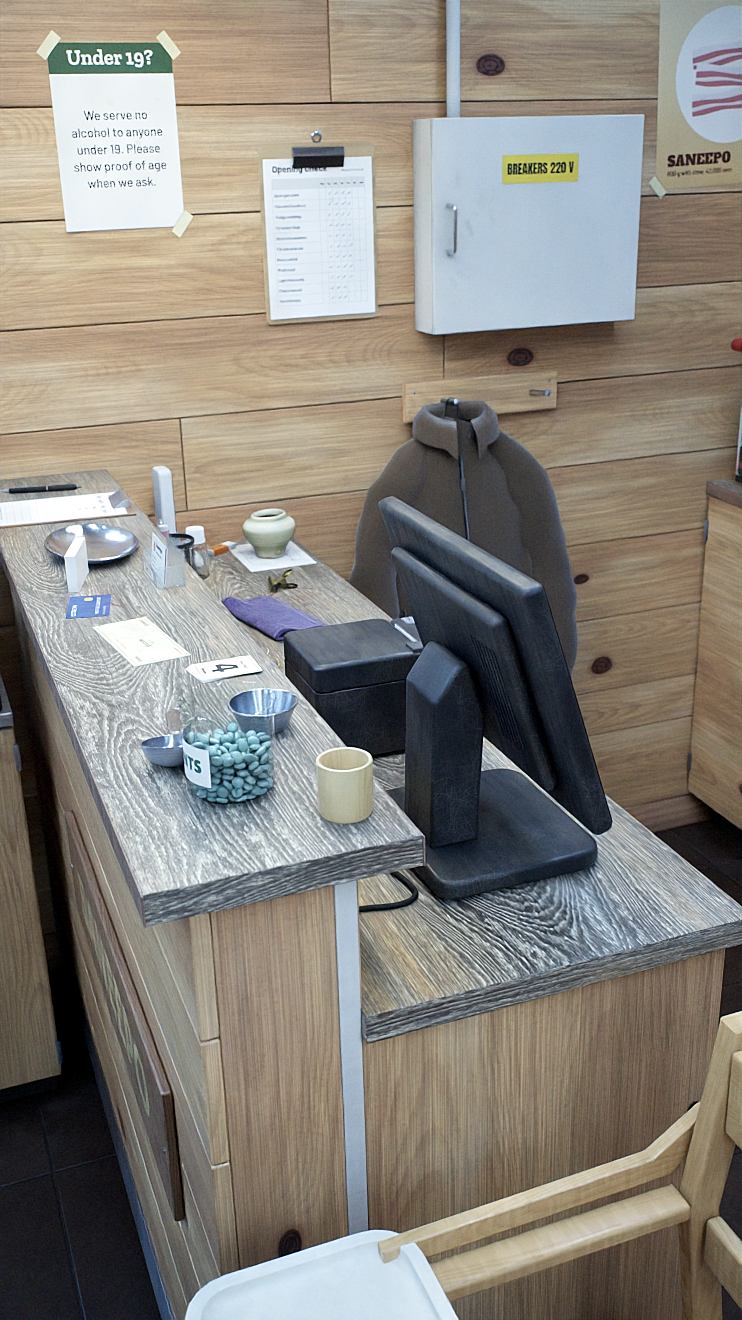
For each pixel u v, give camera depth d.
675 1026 1.281
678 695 3.067
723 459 2.885
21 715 2.498
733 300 2.756
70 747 1.760
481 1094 1.217
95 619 1.602
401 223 2.439
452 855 1.323
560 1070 1.244
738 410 2.855
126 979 1.476
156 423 2.400
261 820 1.104
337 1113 1.161
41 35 2.116
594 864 1.349
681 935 1.225
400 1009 1.131
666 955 1.226
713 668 2.983
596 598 2.889
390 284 2.472
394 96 2.355
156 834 1.085
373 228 2.418
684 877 1.321
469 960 1.195
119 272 2.286
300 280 2.399
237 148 2.286
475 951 1.208
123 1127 1.901
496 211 2.399
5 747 2.037
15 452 2.326
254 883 1.030
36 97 2.144
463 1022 1.179
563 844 1.338
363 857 1.059
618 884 1.311
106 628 1.566
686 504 2.890
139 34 2.168
